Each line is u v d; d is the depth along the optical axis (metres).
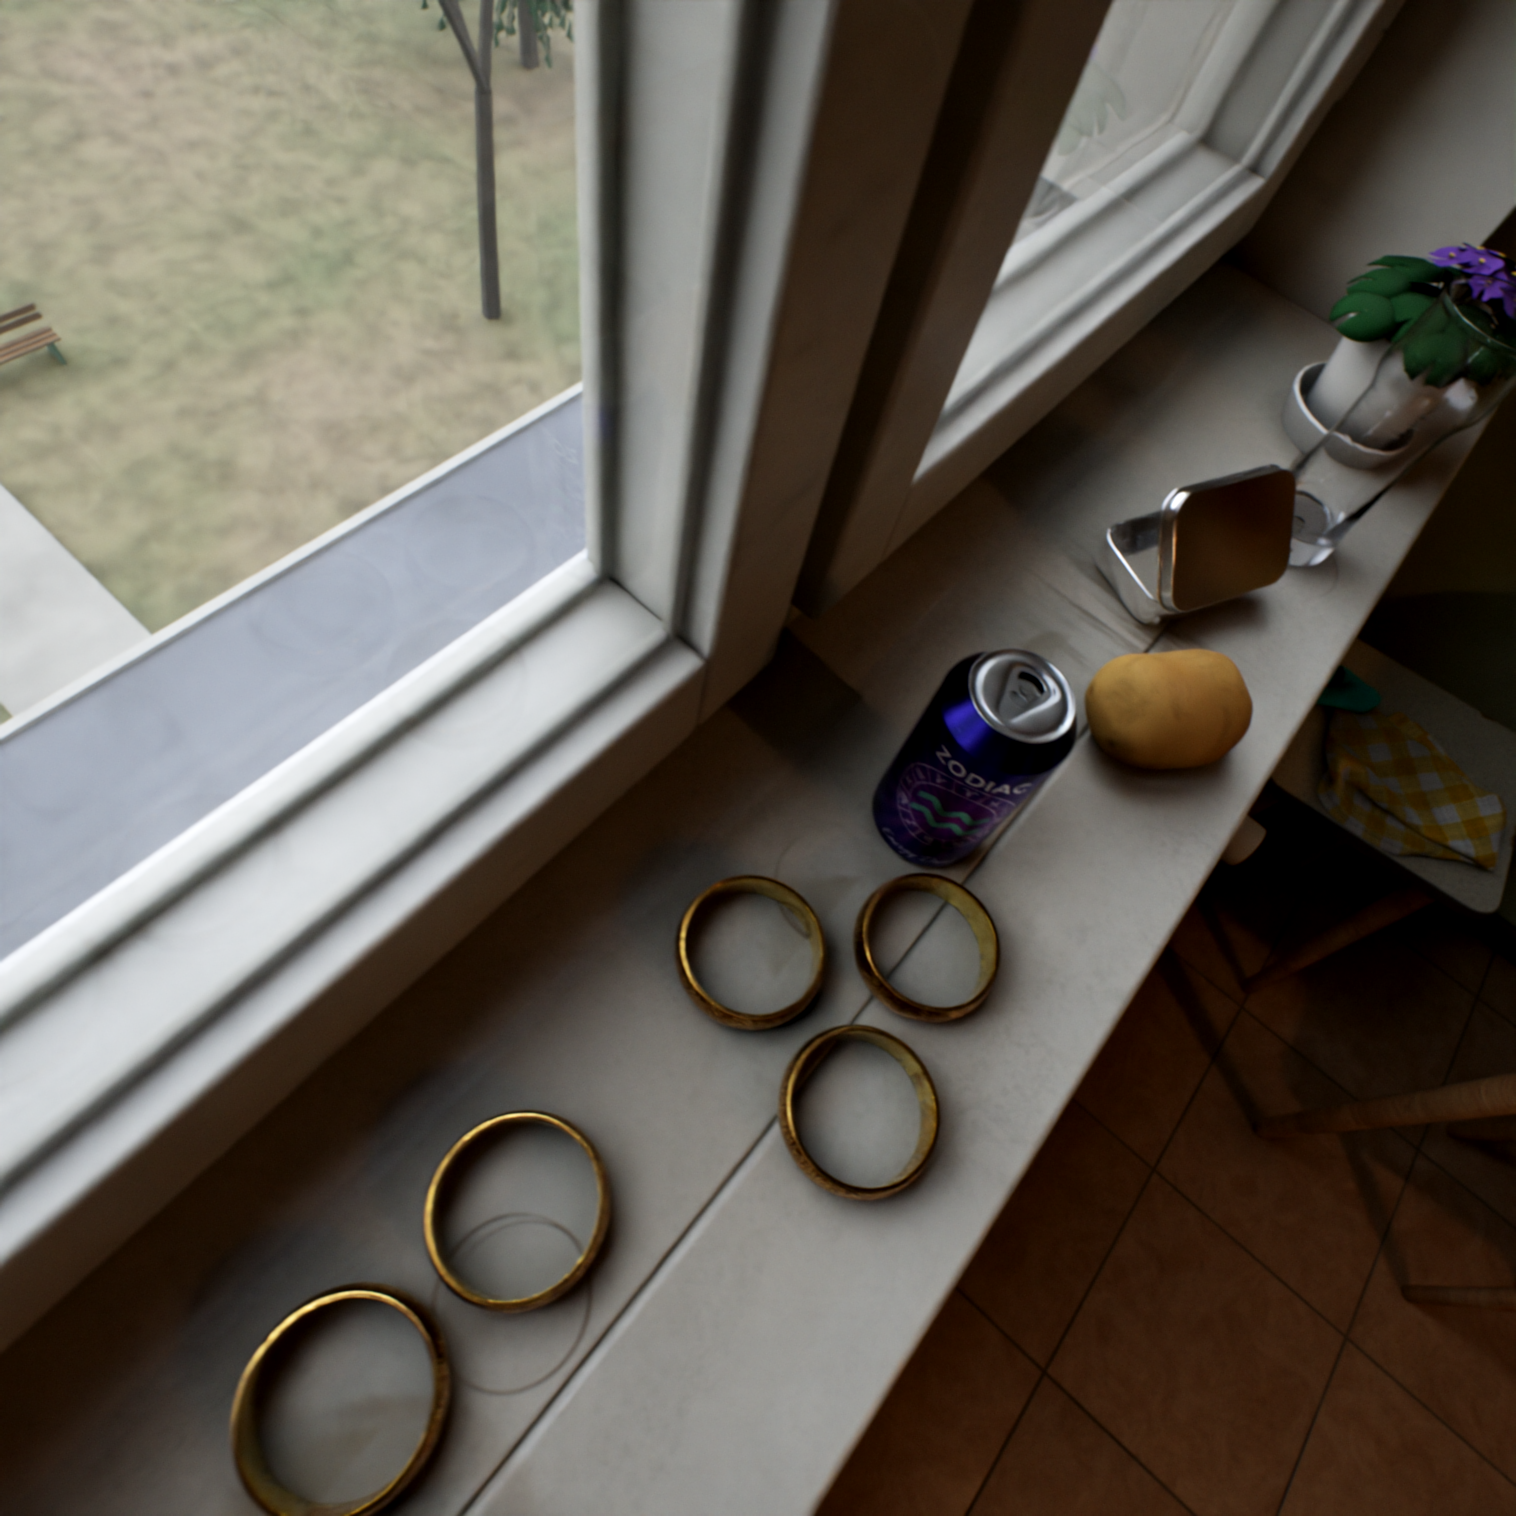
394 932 0.289
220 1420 0.302
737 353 0.238
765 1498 0.316
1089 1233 1.257
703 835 0.430
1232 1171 1.329
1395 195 0.648
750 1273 0.347
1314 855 1.531
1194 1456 1.151
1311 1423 1.191
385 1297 0.309
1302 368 0.689
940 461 0.431
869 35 0.177
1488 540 1.195
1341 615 0.569
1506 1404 1.239
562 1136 0.359
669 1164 0.361
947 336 0.322
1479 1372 1.252
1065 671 0.512
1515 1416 1.233
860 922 0.404
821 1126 0.377
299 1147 0.343
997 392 0.460
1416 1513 1.161
